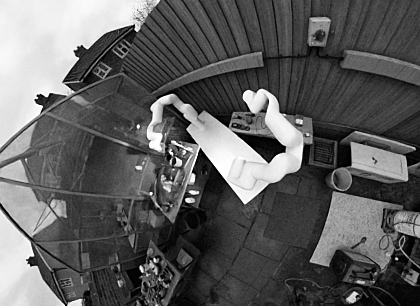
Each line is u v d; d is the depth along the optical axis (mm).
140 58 780
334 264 359
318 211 756
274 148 1294
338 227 542
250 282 805
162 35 519
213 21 384
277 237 912
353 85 286
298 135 298
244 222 1203
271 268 778
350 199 551
